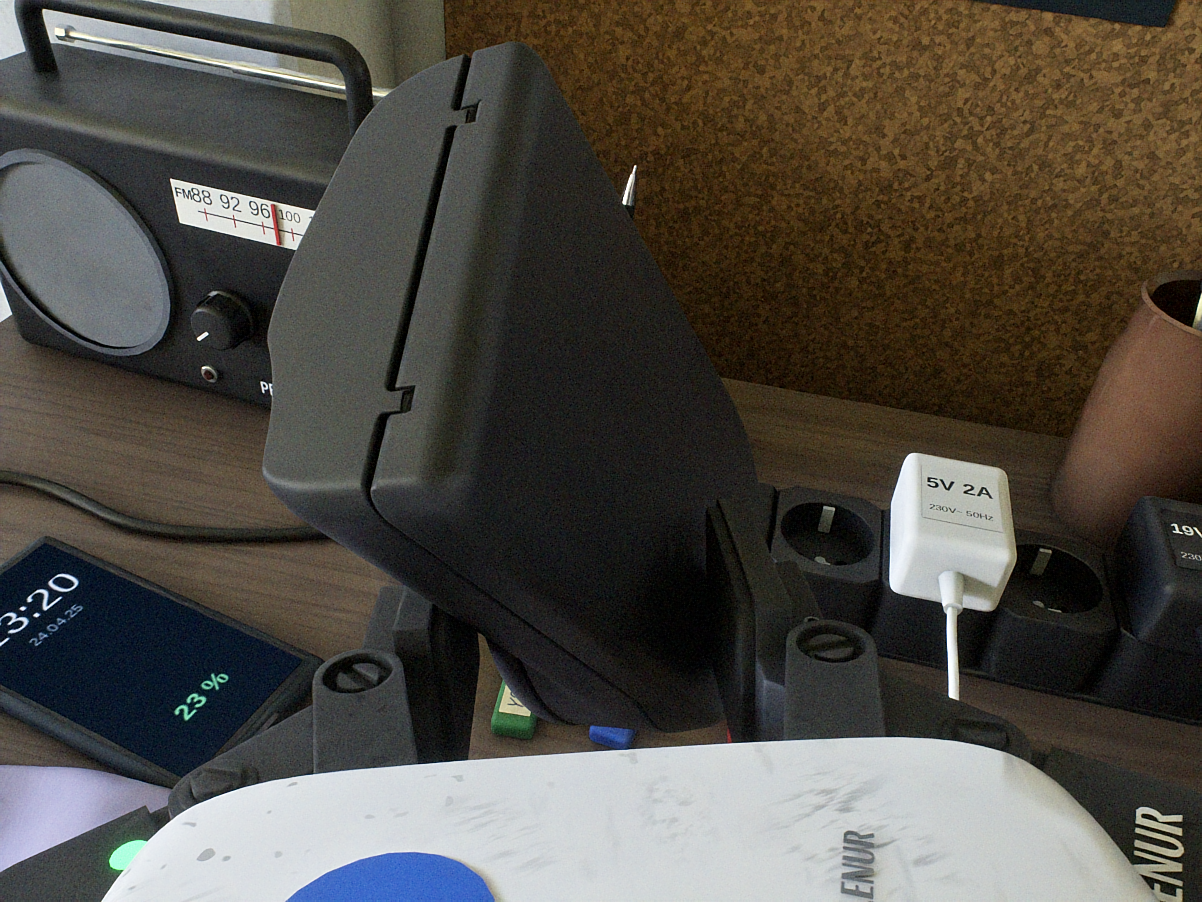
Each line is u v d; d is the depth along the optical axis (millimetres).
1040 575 446
